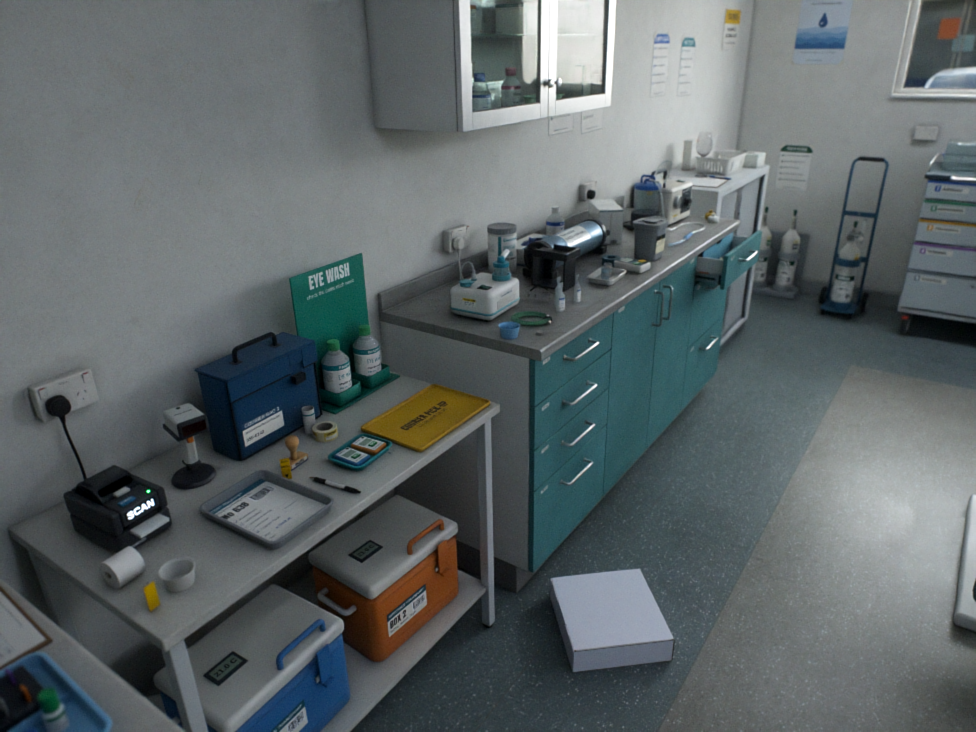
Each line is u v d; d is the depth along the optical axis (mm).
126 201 1502
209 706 1462
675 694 1969
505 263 2172
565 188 3065
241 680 1520
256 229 1790
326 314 1902
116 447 1607
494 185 2616
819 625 2190
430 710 1938
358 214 2074
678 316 2892
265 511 1468
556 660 2086
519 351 1968
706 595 2318
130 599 1250
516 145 2678
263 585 2088
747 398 3584
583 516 2508
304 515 1453
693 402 3556
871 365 3914
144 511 1368
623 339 2451
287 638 1626
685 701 1948
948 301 4074
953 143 4249
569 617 2132
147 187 1533
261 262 1826
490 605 2166
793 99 4655
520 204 2793
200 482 1566
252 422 1657
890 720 1881
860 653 2087
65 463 1518
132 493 1378
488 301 2087
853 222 4707
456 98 1859
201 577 1298
